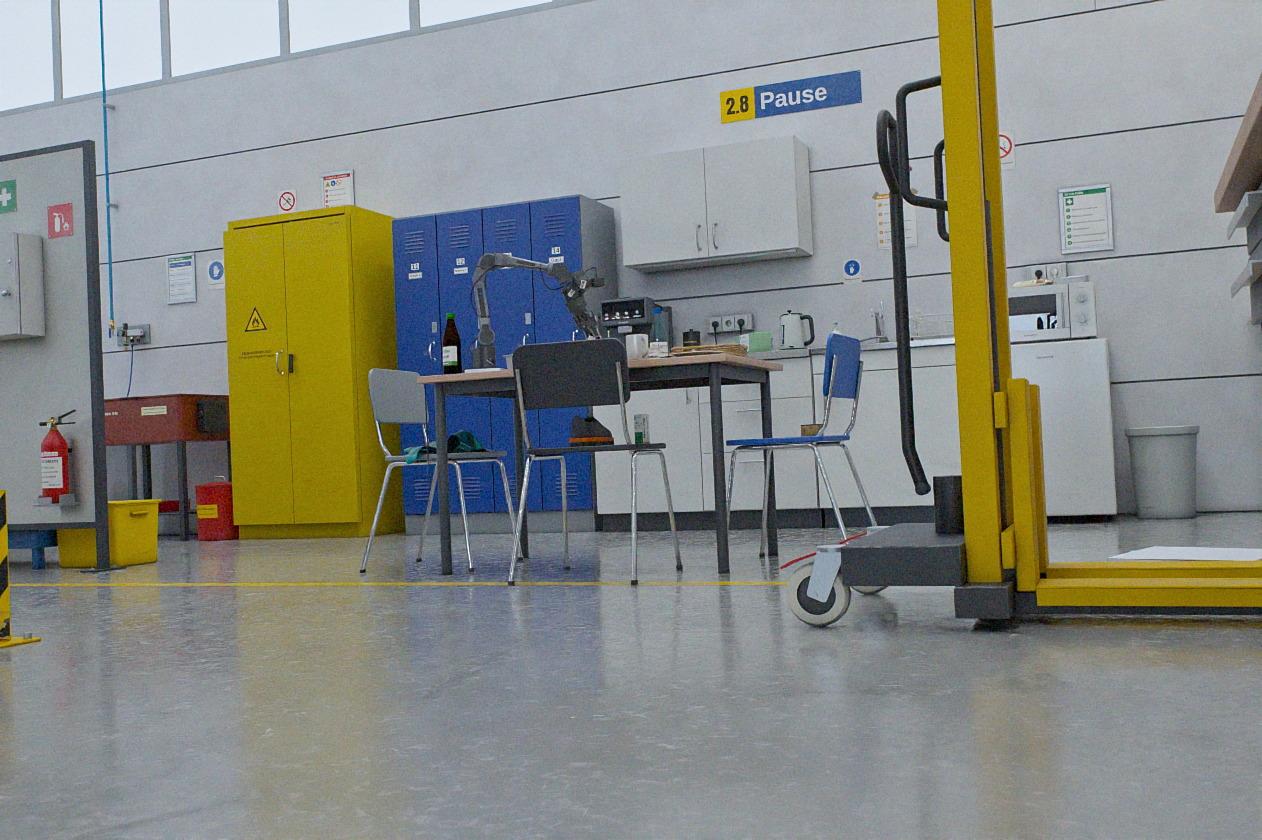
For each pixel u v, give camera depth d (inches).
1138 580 106.99
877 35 259.73
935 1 255.25
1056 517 241.13
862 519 239.04
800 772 62.29
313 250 283.47
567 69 286.83
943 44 108.48
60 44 348.19
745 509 246.09
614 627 117.01
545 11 289.06
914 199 108.82
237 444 291.31
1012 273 249.18
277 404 287.03
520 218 267.85
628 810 57.05
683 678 89.33
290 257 285.89
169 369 330.68
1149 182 239.67
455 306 273.81
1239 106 233.82
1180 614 103.05
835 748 66.86
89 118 341.83
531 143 290.24
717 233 259.54
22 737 79.29
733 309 271.31
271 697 89.22
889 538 115.08
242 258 291.07
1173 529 200.24
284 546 259.70
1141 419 239.96
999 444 116.81
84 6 345.35
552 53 288.31
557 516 264.96
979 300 107.20
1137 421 240.23
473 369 178.73
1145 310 239.80
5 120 353.76
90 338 217.22
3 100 356.79
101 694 93.60
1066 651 93.24
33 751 75.07
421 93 301.64
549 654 102.85
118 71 340.55
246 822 57.91
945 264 254.18
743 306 270.45
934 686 82.35
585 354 158.57
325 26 314.75
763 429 186.34
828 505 238.78
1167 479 223.45
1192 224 236.75
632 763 65.62
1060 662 88.89
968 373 107.51
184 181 329.14
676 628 114.51
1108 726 69.03
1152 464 224.57
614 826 54.70
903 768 62.17
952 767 61.93
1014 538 107.62
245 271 290.72
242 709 85.24
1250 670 82.90
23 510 223.23
